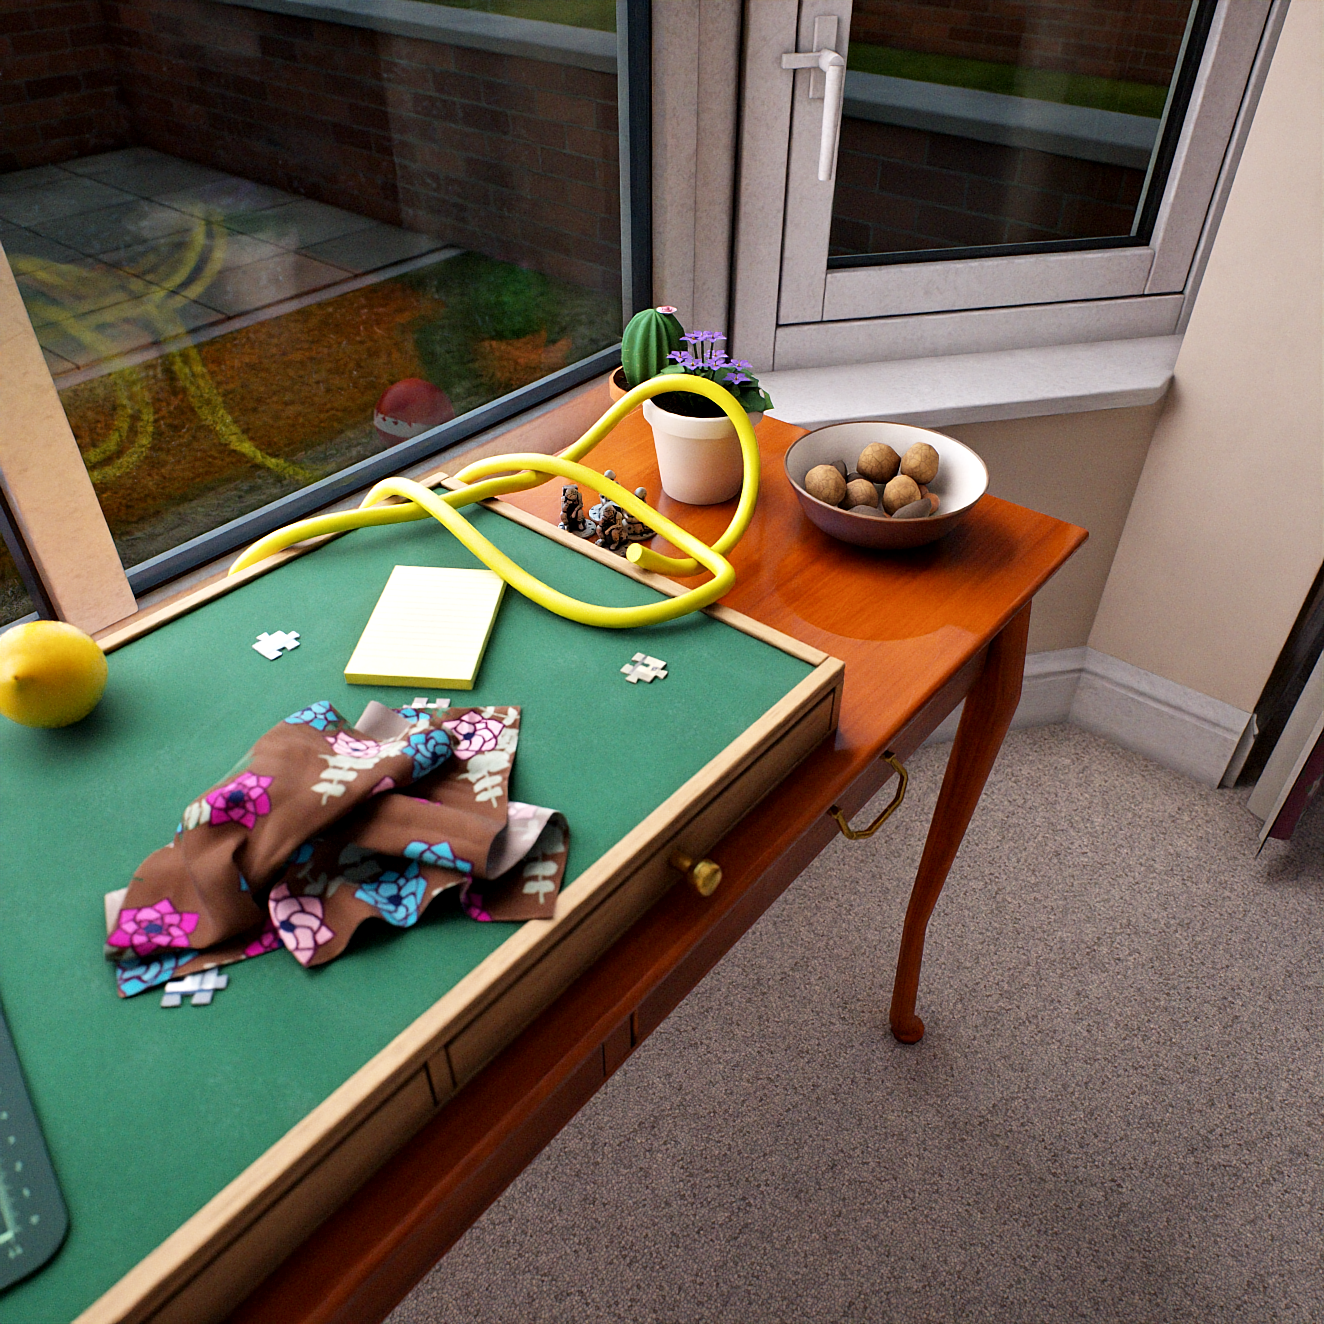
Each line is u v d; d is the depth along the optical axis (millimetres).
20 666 562
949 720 1708
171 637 679
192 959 490
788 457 860
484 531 778
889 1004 1361
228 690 640
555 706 631
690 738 610
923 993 1373
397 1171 469
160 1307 391
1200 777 1665
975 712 979
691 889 561
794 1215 1159
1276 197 1243
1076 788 1657
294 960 493
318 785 521
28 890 523
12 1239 396
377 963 492
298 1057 456
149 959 492
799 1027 1335
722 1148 1215
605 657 667
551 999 532
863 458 879
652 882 568
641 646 675
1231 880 1519
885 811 756
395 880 528
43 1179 413
